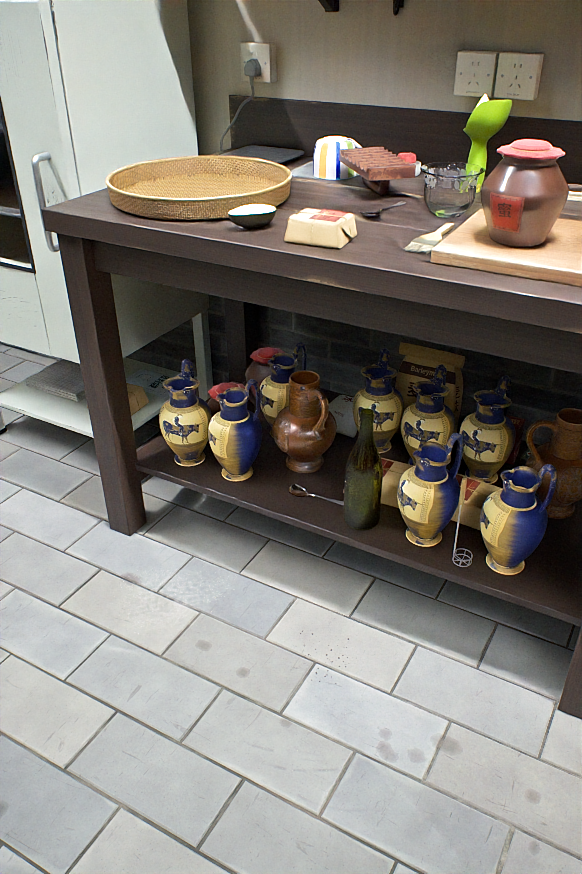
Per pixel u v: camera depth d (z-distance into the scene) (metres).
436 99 1.672
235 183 1.628
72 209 1.470
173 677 1.534
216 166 1.683
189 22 1.880
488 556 1.535
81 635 1.632
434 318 1.215
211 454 1.880
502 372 1.911
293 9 1.735
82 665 1.562
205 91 1.950
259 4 1.769
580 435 1.542
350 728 1.428
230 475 1.786
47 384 2.284
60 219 1.464
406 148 1.746
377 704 1.474
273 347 2.250
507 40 1.546
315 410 1.733
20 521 1.974
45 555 1.858
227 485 1.765
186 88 1.882
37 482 2.126
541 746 1.396
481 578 1.490
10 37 1.517
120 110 1.704
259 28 1.797
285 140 1.890
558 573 1.501
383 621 1.662
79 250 1.511
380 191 1.530
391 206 1.457
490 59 1.548
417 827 1.261
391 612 1.686
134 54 1.697
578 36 1.480
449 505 1.495
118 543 1.896
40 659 1.576
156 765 1.364
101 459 1.815
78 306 1.593
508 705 1.470
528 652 1.584
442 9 1.579
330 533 1.619
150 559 1.843
